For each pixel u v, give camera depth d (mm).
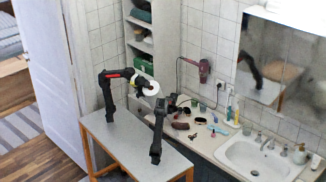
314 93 2189
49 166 3738
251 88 2520
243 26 2352
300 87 2240
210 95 3074
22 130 4206
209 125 2886
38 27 3069
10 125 4284
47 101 3657
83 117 2983
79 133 3352
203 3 2713
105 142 2729
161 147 2529
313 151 2563
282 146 2700
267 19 2206
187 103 3159
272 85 2384
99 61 3022
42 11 2881
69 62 2944
